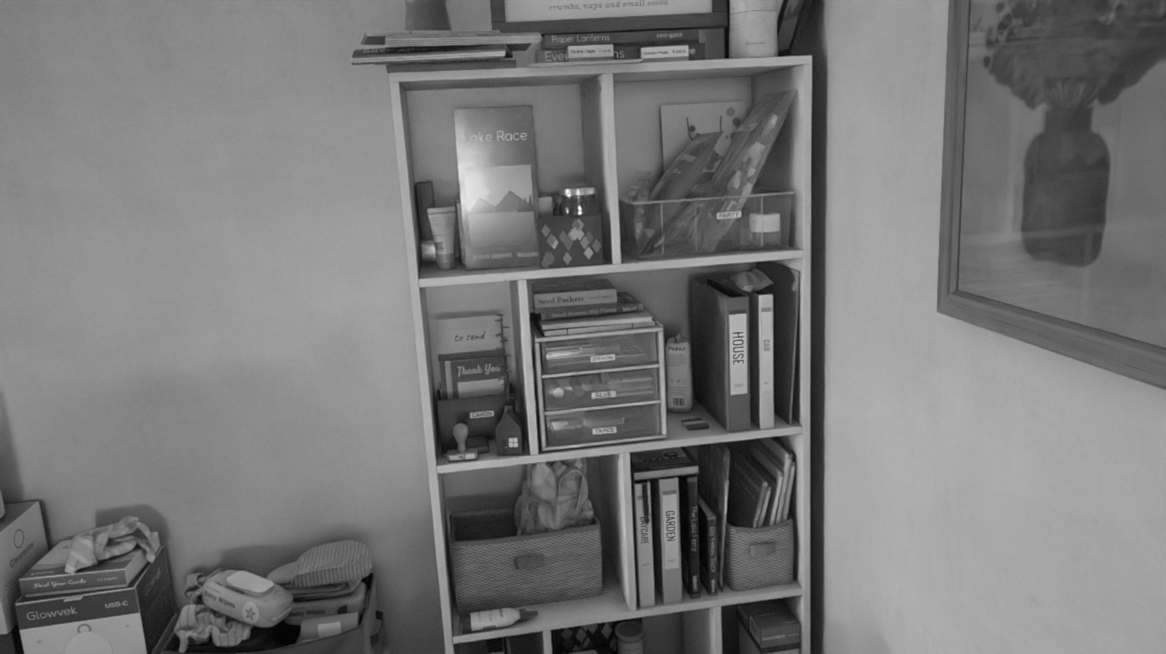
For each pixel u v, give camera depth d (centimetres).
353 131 188.6
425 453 206.3
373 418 202.4
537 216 170.4
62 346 187.9
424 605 214.3
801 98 169.3
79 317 187.2
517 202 169.2
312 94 185.7
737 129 195.6
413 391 202.7
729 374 178.4
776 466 191.8
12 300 184.4
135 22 177.4
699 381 200.0
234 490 200.5
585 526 188.3
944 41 129.0
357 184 191.1
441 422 181.8
